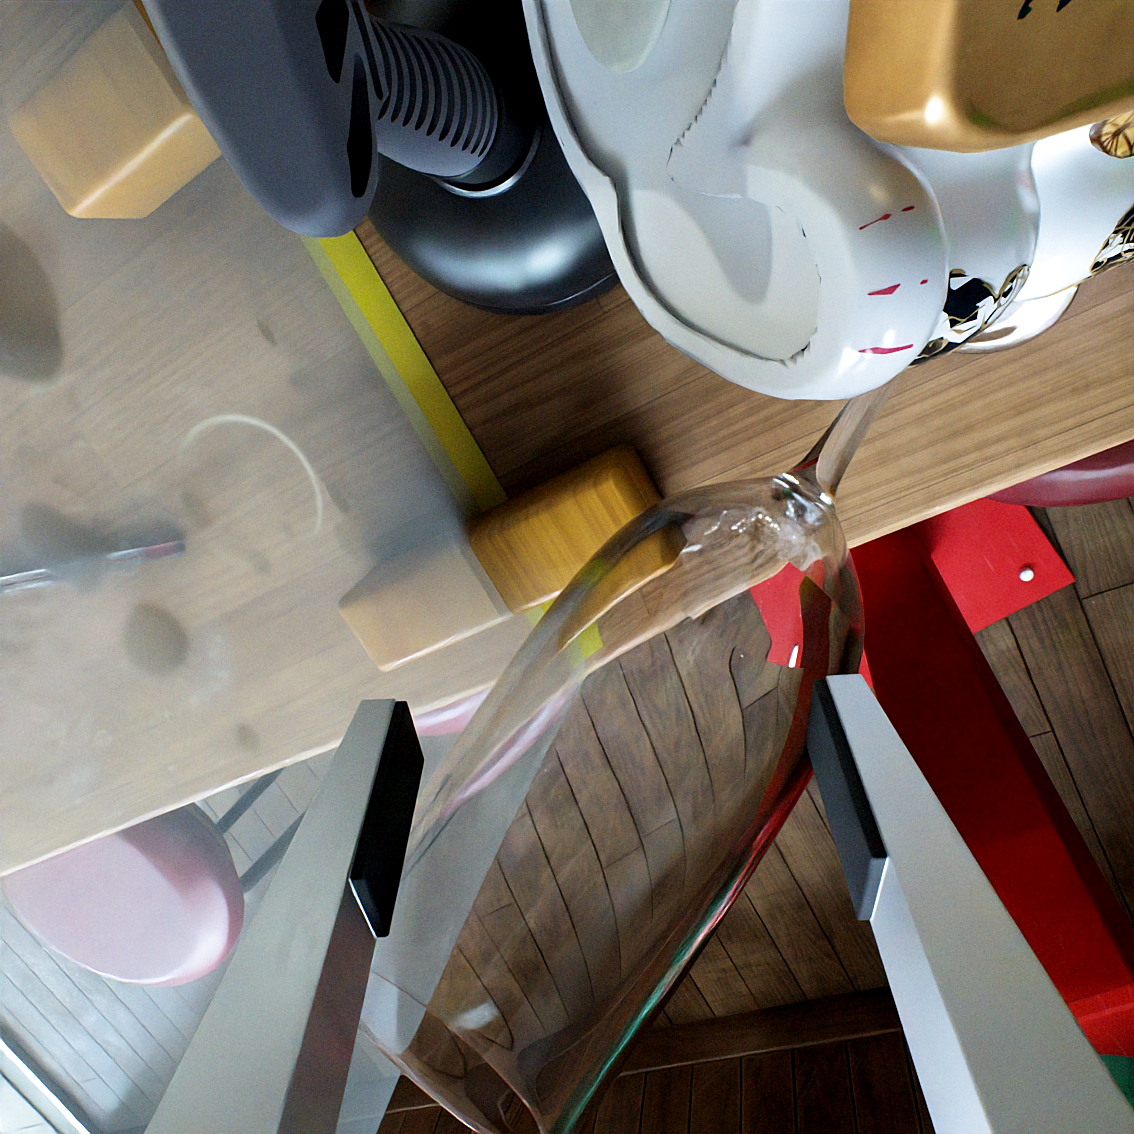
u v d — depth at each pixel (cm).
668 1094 153.3
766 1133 137.8
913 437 24.4
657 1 11.5
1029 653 119.4
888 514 25.5
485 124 16.1
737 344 13.0
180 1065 8.5
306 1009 8.9
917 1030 9.2
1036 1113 7.5
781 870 144.7
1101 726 121.5
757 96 10.3
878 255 9.4
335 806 11.1
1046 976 8.5
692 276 13.6
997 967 8.6
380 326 26.5
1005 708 73.7
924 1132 126.2
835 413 24.6
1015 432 23.8
